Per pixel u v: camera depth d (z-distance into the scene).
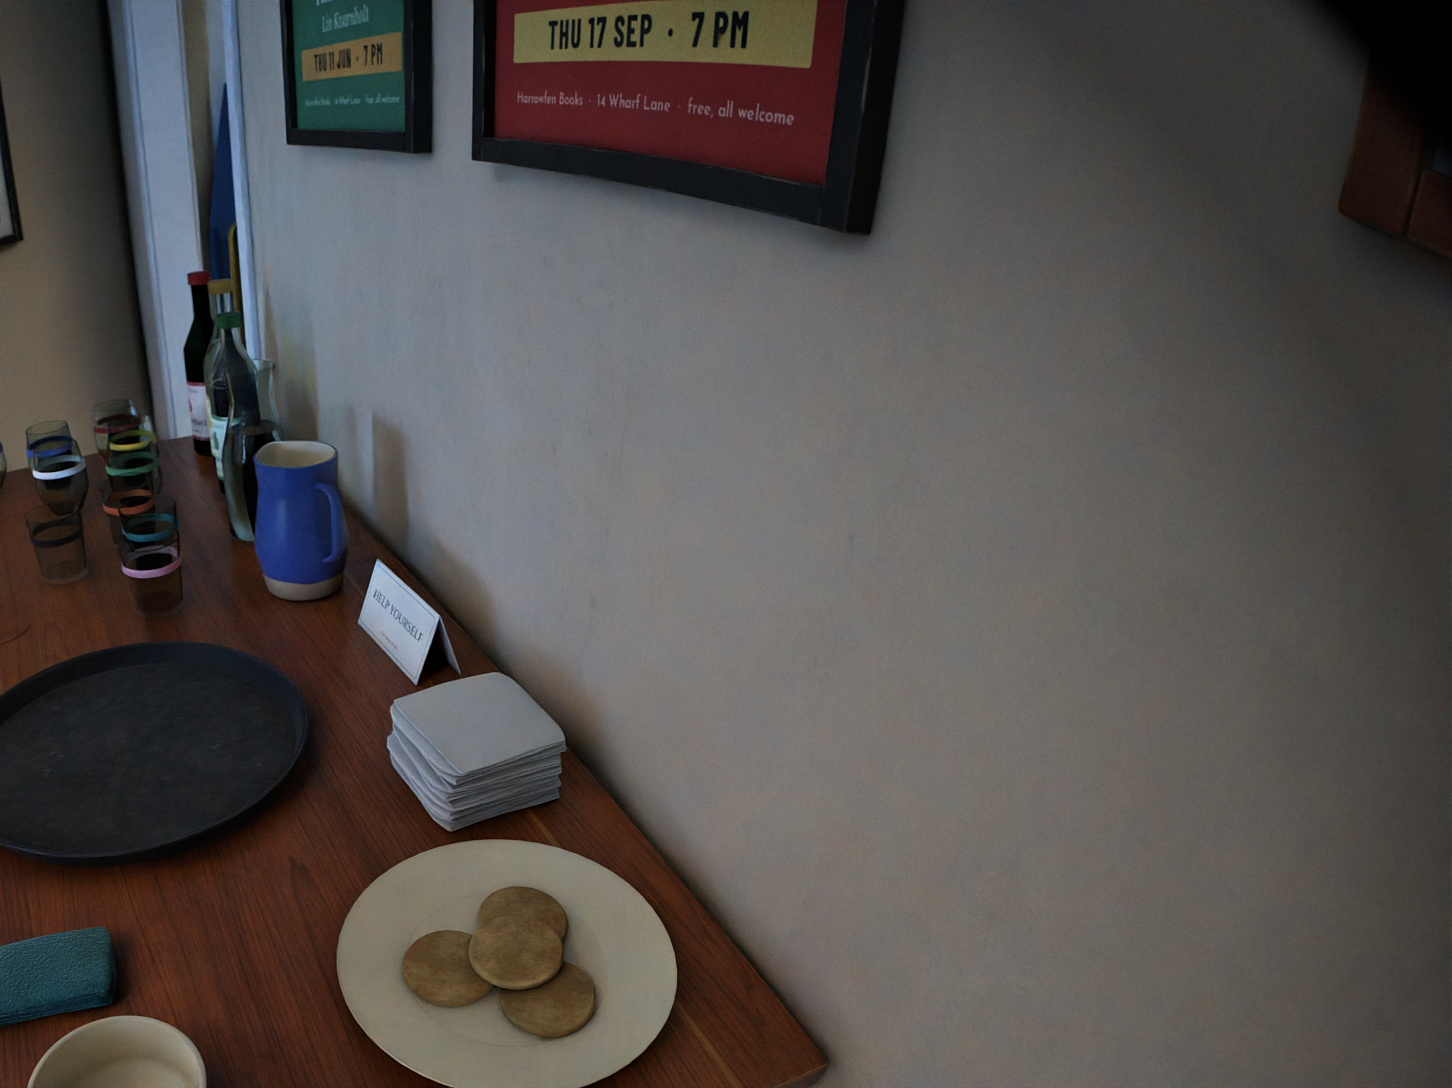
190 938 0.742
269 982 0.709
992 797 0.471
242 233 1.469
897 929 0.570
